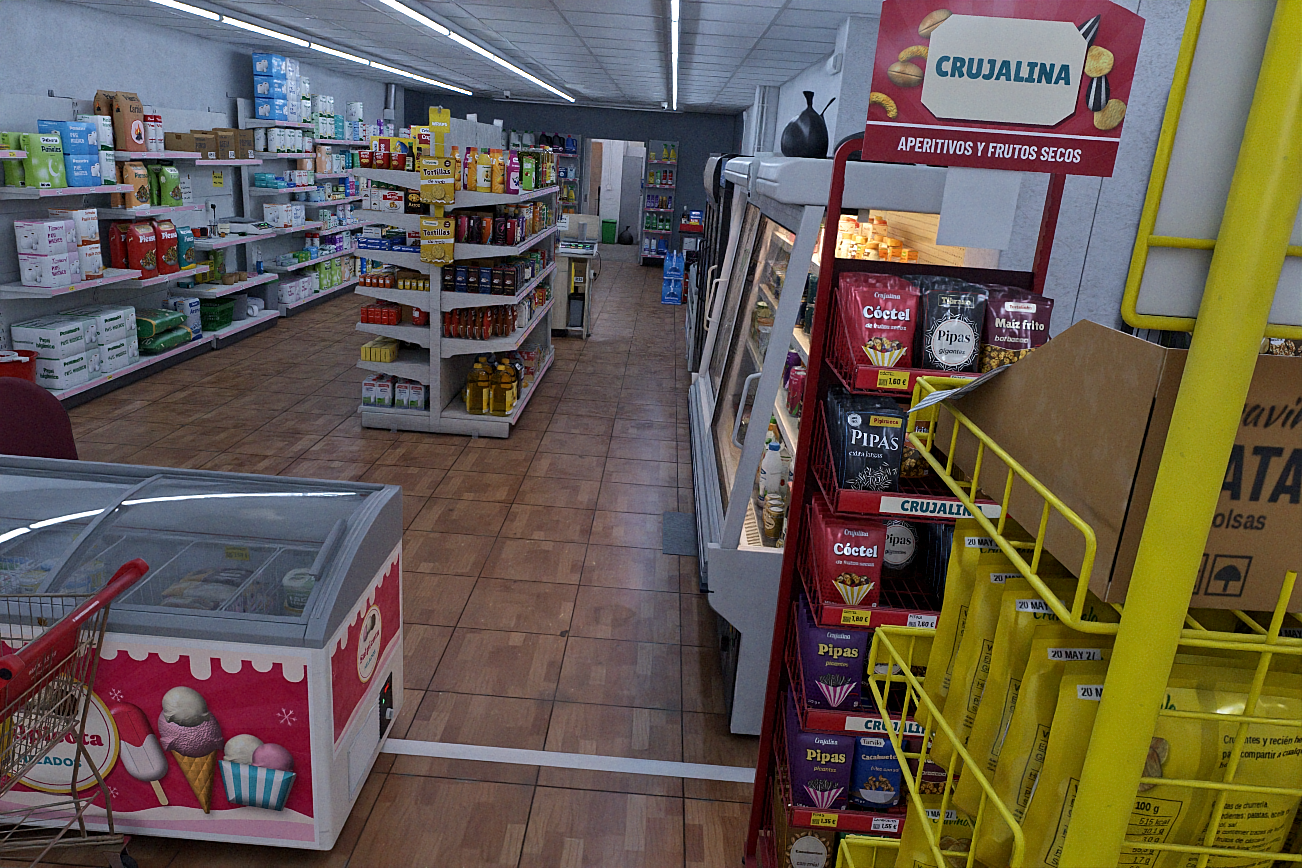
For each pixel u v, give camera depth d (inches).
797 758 82.52
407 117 576.26
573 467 217.94
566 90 473.43
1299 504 18.05
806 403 82.34
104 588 81.14
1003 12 64.16
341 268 425.85
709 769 113.07
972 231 68.82
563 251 354.94
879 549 77.14
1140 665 16.48
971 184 67.83
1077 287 88.59
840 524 77.55
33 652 67.63
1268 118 13.85
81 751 85.96
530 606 150.62
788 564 87.07
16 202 227.18
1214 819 18.62
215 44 331.22
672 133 608.89
